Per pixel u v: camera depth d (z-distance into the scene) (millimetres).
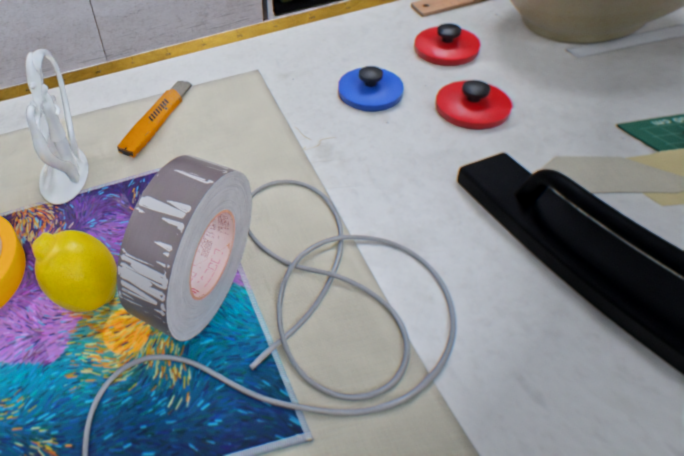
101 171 670
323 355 467
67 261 497
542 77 641
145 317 447
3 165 713
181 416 452
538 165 560
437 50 688
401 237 532
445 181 567
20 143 737
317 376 456
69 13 2071
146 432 448
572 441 408
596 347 443
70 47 2158
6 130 765
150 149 680
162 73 786
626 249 468
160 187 445
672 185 525
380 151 610
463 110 611
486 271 493
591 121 587
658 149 550
